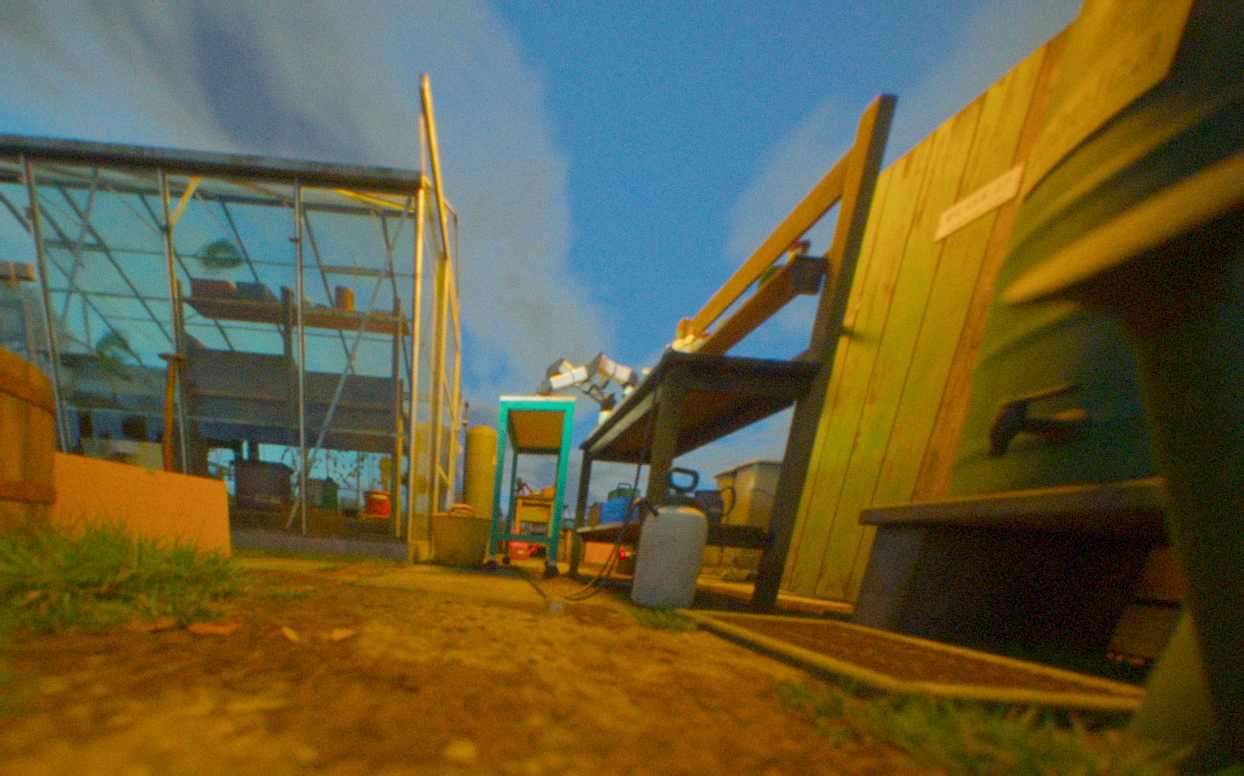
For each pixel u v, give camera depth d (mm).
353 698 327
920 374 1405
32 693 274
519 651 511
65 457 954
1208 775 274
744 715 357
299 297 1682
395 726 285
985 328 714
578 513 2133
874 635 728
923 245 1413
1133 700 415
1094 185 542
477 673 414
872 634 752
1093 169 547
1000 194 1221
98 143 1544
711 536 1209
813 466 1782
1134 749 288
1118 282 182
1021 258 638
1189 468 207
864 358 1590
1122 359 515
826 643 609
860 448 1591
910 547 763
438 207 1937
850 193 1027
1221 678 245
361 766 233
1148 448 498
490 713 319
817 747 305
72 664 351
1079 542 744
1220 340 183
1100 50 556
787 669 518
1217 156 452
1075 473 554
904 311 1462
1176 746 290
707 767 262
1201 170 461
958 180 1325
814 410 1117
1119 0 541
